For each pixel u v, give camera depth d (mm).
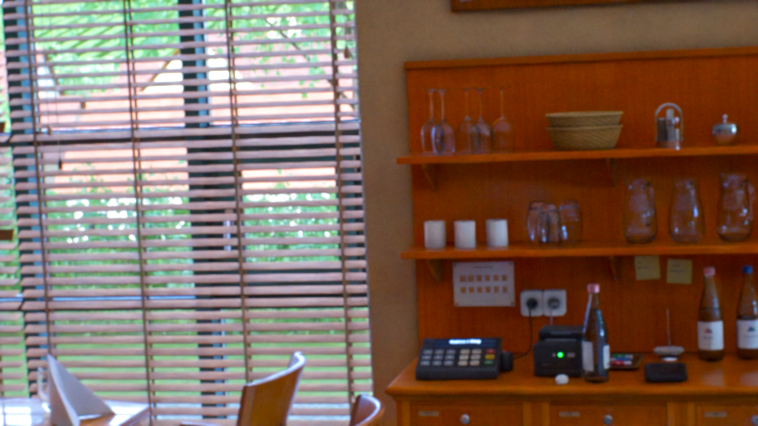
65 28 5715
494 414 4889
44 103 5763
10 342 5905
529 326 5329
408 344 5439
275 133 5727
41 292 5876
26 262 5946
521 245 5185
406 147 5366
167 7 5658
